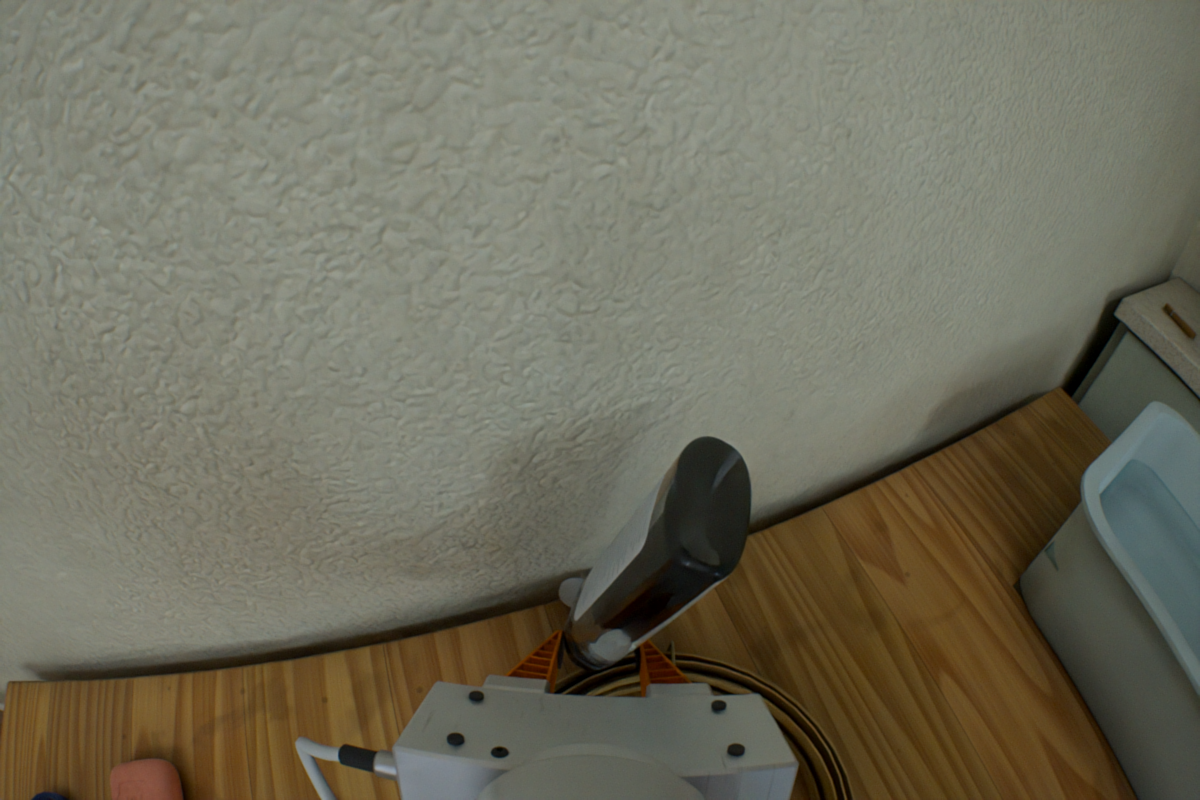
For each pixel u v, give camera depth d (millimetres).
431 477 236
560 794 98
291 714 250
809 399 307
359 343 174
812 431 337
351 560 259
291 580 253
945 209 232
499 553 303
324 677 272
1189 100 241
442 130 135
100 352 126
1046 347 445
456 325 185
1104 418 491
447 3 108
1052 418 460
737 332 241
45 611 188
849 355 291
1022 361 434
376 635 331
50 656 218
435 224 155
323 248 145
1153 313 408
